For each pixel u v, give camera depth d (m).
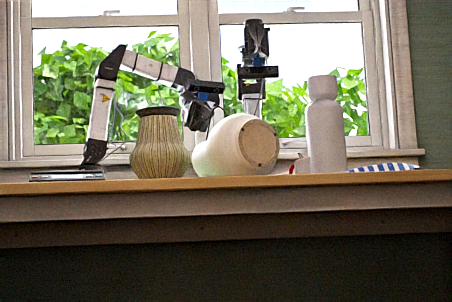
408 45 3.992
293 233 3.830
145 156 3.289
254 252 3.838
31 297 3.748
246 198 3.217
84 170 3.287
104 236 3.773
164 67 3.712
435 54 4.012
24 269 3.761
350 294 3.843
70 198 3.173
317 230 3.839
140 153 3.298
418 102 3.977
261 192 3.223
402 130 3.945
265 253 3.841
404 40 3.994
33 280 3.758
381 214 3.868
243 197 3.217
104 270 3.784
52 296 3.755
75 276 3.772
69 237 3.762
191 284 3.801
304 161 3.300
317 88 3.365
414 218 3.875
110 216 3.175
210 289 3.804
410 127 3.943
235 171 3.296
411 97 3.961
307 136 3.366
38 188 3.130
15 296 3.744
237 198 3.215
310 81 3.384
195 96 3.728
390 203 3.251
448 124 3.973
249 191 3.221
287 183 3.194
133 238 3.780
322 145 3.322
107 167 3.830
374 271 3.863
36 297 3.750
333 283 3.844
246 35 3.517
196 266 3.813
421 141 3.954
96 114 3.630
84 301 3.761
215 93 3.650
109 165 3.825
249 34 3.512
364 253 3.870
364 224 3.857
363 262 3.865
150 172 3.299
